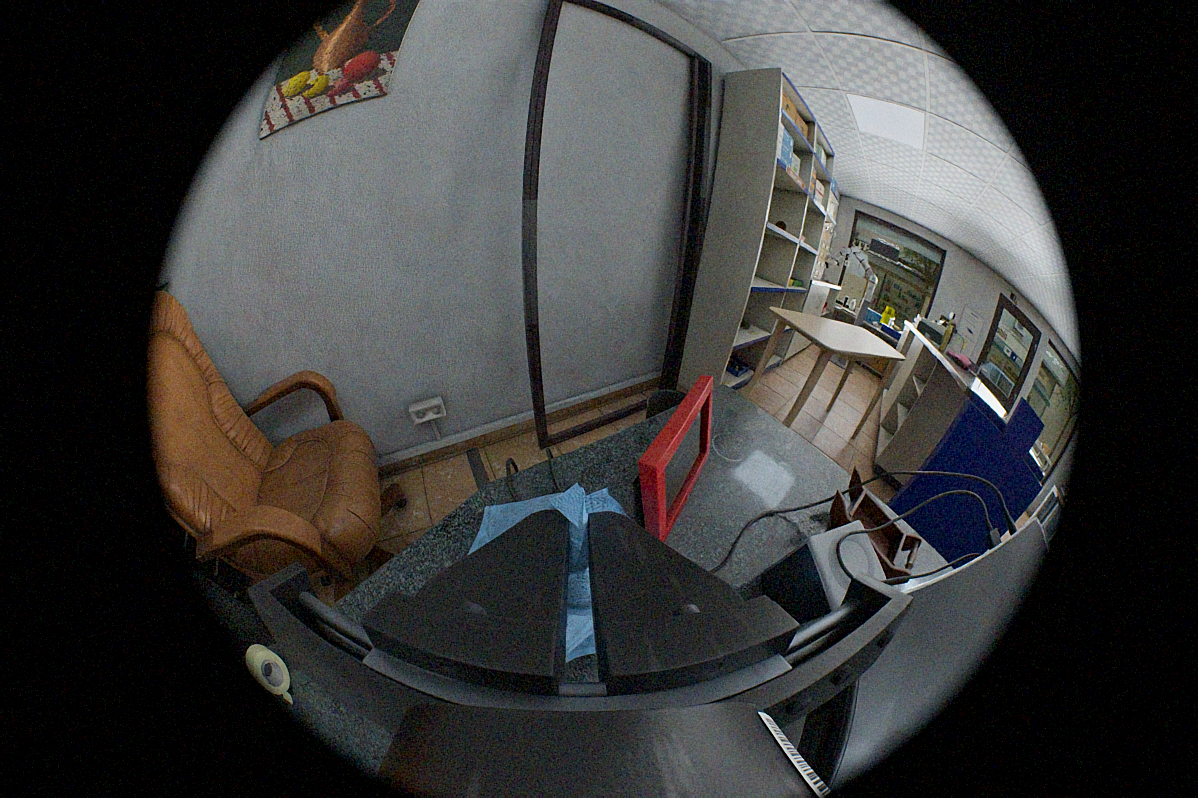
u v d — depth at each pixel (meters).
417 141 0.453
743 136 0.905
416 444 0.995
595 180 0.883
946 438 0.410
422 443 1.014
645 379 1.710
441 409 0.959
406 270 0.672
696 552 0.238
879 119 0.539
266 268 0.287
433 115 0.424
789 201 1.292
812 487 0.309
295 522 0.213
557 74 0.524
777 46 0.435
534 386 1.066
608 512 0.104
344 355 0.639
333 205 0.387
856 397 2.016
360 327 0.646
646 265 1.268
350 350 0.650
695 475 0.305
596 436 1.367
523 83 0.499
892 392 1.533
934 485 0.436
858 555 0.136
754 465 0.346
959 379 0.415
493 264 0.856
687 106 0.835
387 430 0.874
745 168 0.990
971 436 0.308
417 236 0.639
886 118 0.478
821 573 0.134
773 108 0.695
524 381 1.206
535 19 0.301
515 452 1.209
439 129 0.469
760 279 1.610
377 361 0.740
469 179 0.636
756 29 0.363
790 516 0.271
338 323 0.581
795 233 1.354
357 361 0.684
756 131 0.837
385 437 0.878
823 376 2.292
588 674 0.129
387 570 0.160
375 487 0.542
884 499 0.999
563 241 0.965
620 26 0.428
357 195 0.429
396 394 0.844
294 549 0.227
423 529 0.784
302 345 0.501
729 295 1.351
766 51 0.519
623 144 0.839
